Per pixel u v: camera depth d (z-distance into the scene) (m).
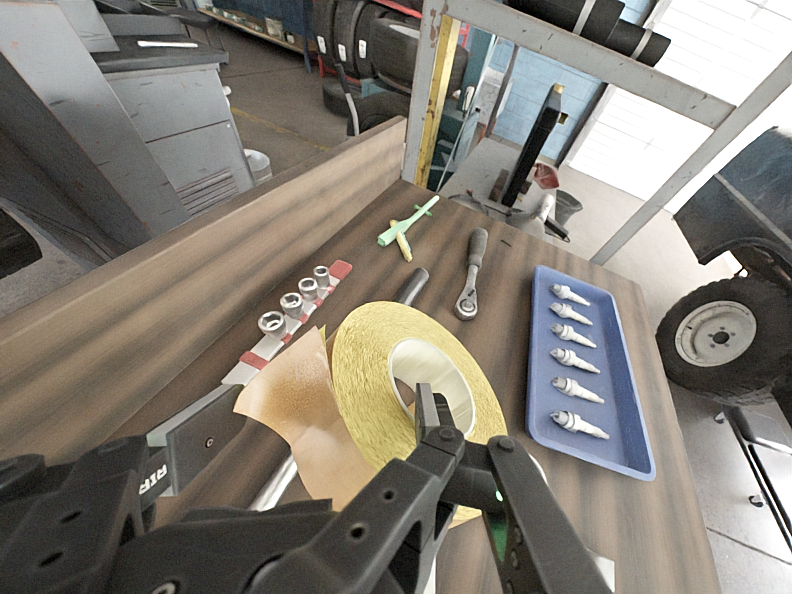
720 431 1.456
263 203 0.251
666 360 1.567
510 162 1.489
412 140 0.545
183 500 0.191
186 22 2.340
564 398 0.328
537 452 0.281
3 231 0.497
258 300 0.303
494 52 3.075
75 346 0.158
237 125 2.121
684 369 1.437
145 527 0.064
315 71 3.436
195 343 0.243
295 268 0.346
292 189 0.280
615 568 0.233
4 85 0.380
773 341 1.100
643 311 0.493
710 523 1.122
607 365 0.381
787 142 1.335
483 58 1.605
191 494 0.194
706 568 0.252
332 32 2.850
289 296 0.283
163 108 0.689
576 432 0.304
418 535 0.056
